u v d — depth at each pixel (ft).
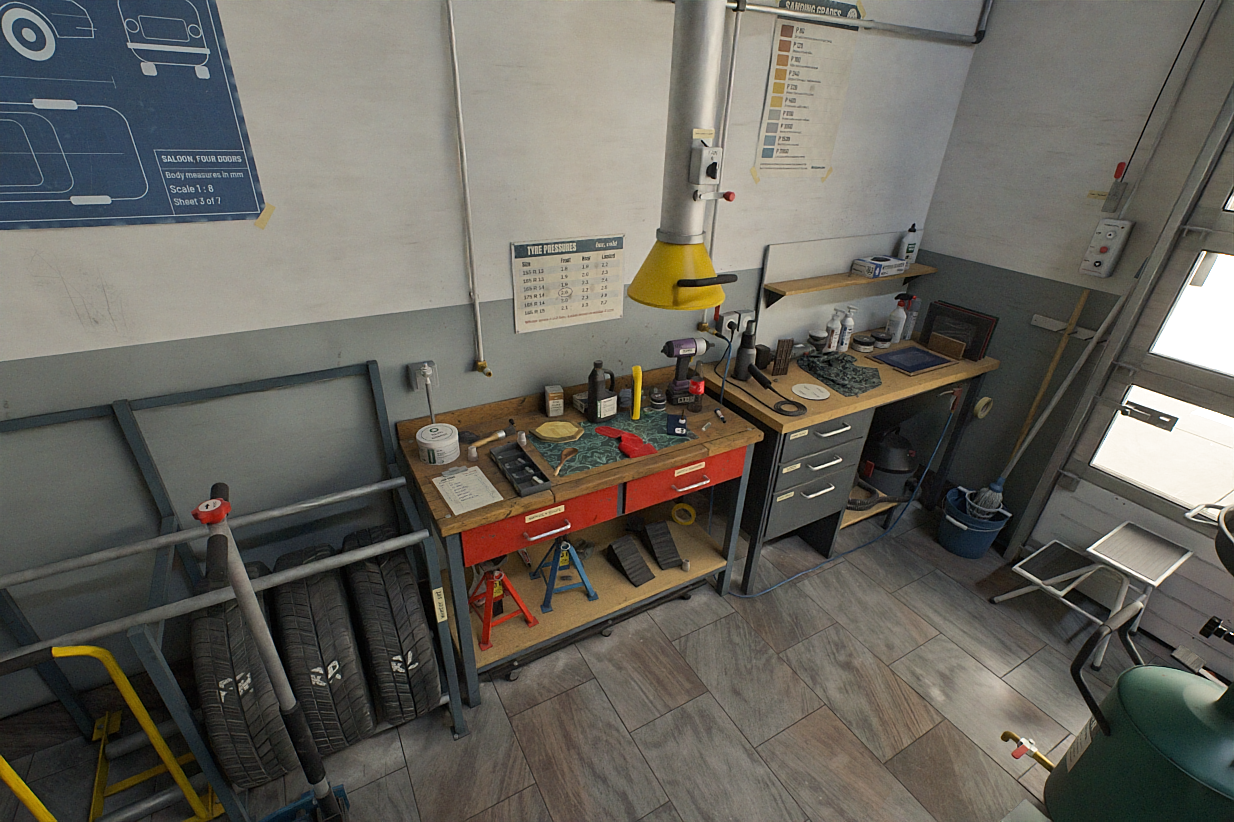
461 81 5.296
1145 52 6.800
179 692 4.525
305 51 4.654
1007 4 7.880
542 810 5.745
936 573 8.923
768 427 7.204
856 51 7.337
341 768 6.035
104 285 4.679
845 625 7.955
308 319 5.546
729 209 7.447
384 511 6.896
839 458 7.727
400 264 5.740
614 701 6.820
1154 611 7.803
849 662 7.421
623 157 6.409
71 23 3.958
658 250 5.420
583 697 6.853
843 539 9.558
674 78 4.766
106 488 5.331
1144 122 6.941
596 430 6.858
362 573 5.482
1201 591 7.318
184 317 5.044
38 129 4.103
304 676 4.982
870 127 8.024
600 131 6.149
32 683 5.770
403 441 6.512
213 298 5.088
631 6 5.743
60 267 4.498
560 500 5.799
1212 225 6.500
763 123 7.102
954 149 8.886
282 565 5.546
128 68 4.185
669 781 6.035
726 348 8.546
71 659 5.855
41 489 5.083
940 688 7.130
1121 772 4.609
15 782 4.236
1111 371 7.763
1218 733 4.251
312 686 5.011
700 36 4.540
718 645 7.584
